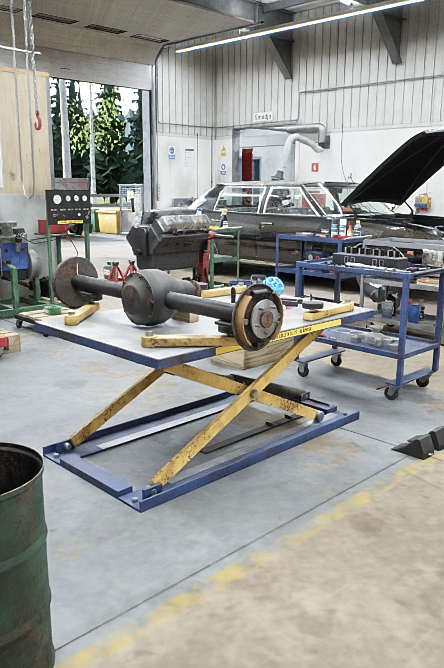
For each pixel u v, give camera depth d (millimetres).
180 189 15611
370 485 2921
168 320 3196
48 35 12365
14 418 3725
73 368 4752
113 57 13627
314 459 3195
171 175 15346
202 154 15926
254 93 15039
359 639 1925
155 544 2427
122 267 10649
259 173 17471
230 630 1960
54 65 12750
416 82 12181
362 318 3460
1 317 6560
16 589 1612
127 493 2800
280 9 13553
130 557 2341
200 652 1866
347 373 4677
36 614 1688
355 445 3372
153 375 3533
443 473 3049
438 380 4523
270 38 13446
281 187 8702
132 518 2615
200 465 3085
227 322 2657
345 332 4625
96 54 13333
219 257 7741
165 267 5234
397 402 4053
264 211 8786
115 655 1852
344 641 1916
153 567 2280
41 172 7305
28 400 4038
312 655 1858
